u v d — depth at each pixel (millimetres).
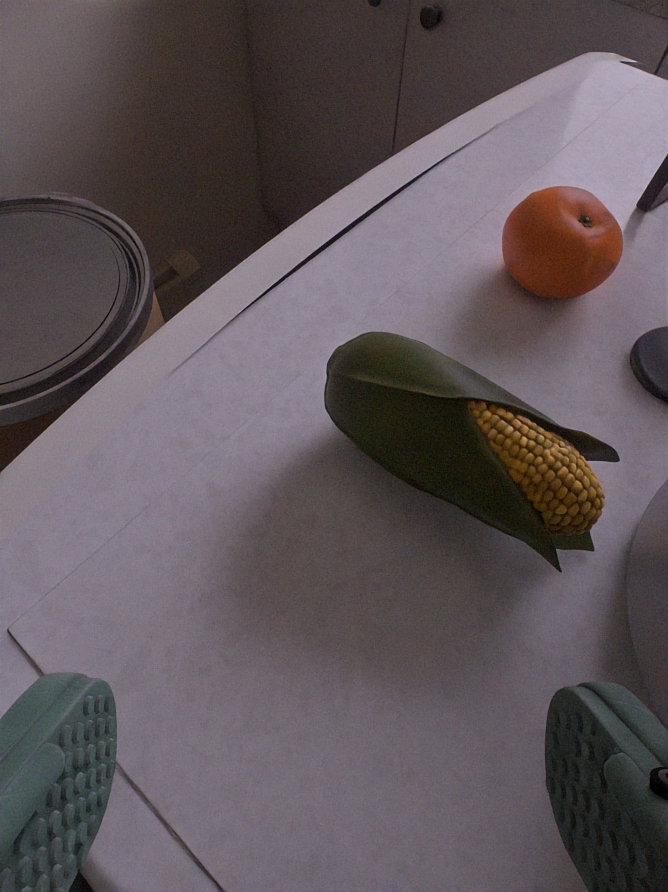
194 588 261
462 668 244
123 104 1159
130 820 216
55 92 1045
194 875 208
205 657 246
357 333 339
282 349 334
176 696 238
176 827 214
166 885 206
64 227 861
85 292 793
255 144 1500
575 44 850
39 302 783
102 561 267
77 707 88
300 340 337
